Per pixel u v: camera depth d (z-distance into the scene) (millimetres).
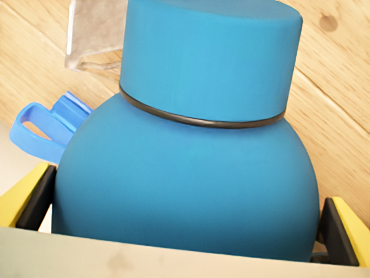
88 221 132
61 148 530
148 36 127
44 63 560
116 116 139
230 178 128
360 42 413
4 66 587
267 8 135
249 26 121
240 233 127
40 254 77
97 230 131
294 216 135
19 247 78
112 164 131
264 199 130
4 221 119
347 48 420
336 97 450
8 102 620
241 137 133
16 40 556
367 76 427
